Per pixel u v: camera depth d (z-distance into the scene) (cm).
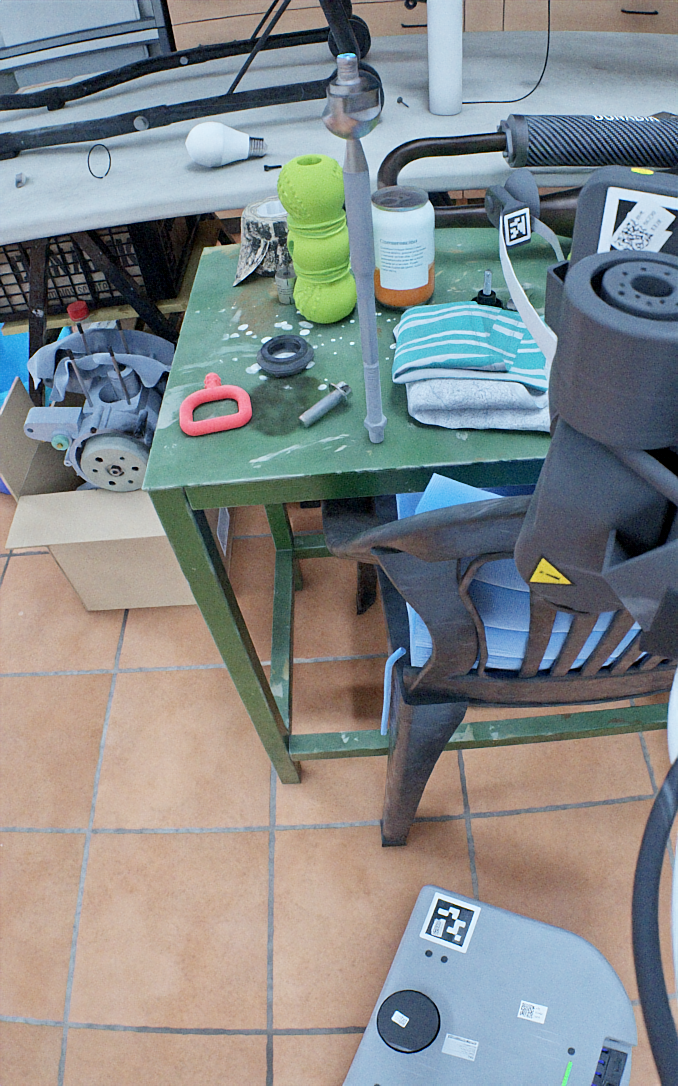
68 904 99.2
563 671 64.9
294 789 110.2
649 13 174.4
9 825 107.7
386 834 100.4
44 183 90.1
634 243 22.5
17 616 135.7
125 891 100.5
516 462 56.7
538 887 97.7
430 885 85.2
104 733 118.5
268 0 173.8
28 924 97.1
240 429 60.7
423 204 62.7
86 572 125.7
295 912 97.7
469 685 69.5
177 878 101.7
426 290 69.2
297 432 59.9
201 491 57.7
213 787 111.1
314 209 59.5
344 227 63.6
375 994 89.6
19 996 90.0
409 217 62.6
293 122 96.5
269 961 93.4
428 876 100.0
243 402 61.1
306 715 118.6
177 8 173.4
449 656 61.8
